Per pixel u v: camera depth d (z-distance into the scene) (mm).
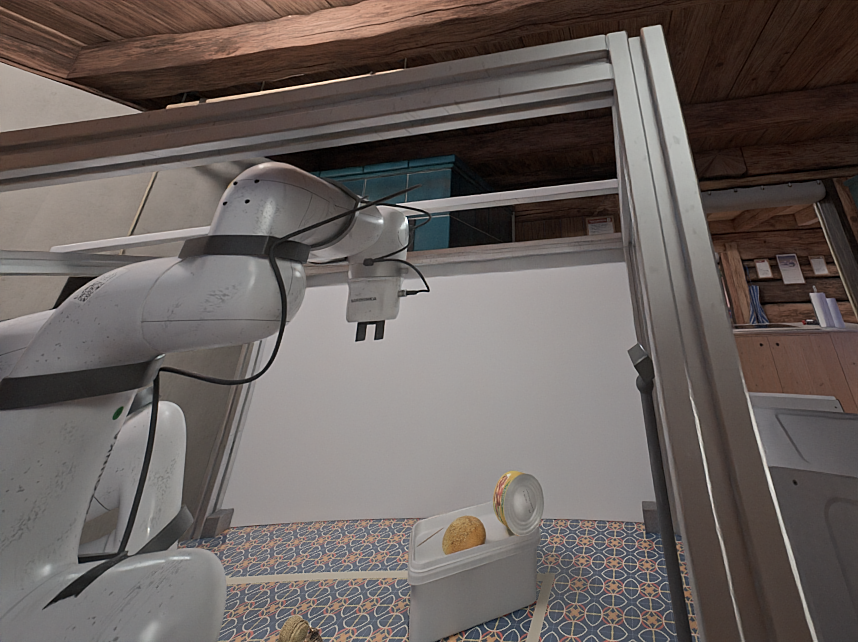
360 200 456
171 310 311
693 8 1394
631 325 1025
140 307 314
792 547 816
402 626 666
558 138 2148
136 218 1404
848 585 779
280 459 1078
